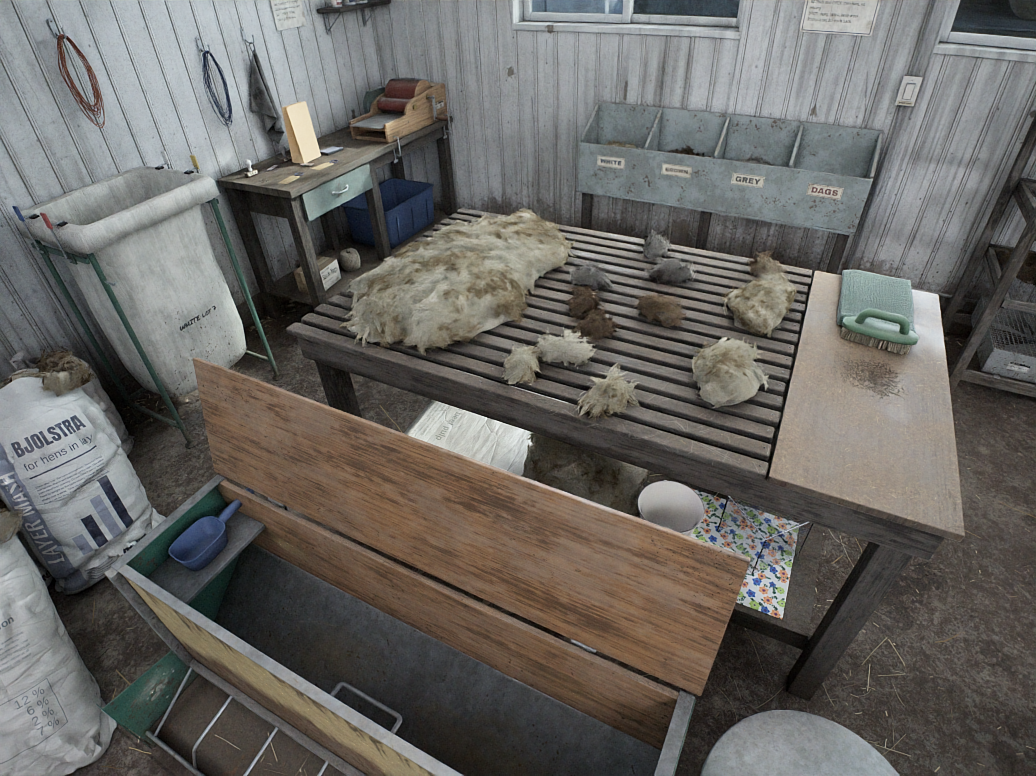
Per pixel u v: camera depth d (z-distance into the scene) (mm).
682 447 1189
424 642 1385
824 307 1591
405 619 1395
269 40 2801
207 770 1433
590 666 1084
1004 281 2135
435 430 2153
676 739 952
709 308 1605
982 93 2279
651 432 1227
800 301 1629
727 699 1561
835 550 1918
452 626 1282
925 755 1418
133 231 1941
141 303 2092
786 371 1373
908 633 1677
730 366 1261
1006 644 1628
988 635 1654
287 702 1201
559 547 1017
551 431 1357
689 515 1687
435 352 1487
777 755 992
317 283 2891
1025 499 2041
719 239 3190
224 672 1394
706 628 936
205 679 1610
